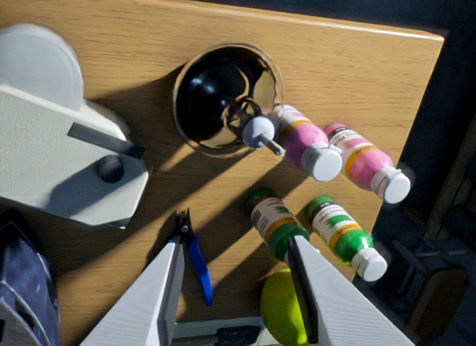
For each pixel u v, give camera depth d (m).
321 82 0.394
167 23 0.332
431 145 1.585
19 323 0.283
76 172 0.320
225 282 0.473
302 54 0.376
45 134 0.301
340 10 1.244
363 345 0.073
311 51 0.377
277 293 0.445
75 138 0.308
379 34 0.388
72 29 0.315
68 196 0.327
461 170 1.482
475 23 1.396
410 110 0.438
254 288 0.491
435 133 1.564
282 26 0.359
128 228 0.406
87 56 0.326
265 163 0.417
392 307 1.974
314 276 0.095
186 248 0.437
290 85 0.386
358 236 0.398
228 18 0.343
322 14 1.234
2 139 0.294
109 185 0.332
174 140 0.378
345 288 0.090
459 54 1.434
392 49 0.399
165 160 0.385
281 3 1.186
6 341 0.287
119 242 0.410
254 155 0.409
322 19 0.383
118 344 0.079
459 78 1.480
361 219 0.489
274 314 0.439
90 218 0.341
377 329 0.076
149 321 0.085
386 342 0.073
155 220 0.411
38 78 0.287
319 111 0.407
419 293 1.586
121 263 0.422
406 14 1.310
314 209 0.445
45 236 0.385
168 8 0.327
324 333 0.080
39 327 0.309
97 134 0.311
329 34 0.374
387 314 1.797
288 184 0.436
